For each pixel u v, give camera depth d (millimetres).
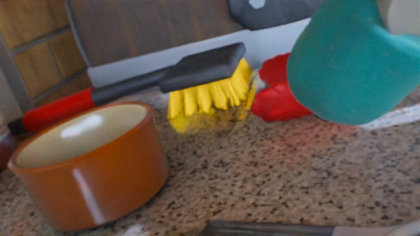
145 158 246
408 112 262
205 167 276
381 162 221
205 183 256
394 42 59
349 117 71
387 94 66
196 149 306
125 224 241
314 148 256
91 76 552
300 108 295
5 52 530
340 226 179
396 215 181
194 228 217
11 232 273
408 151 223
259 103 297
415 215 178
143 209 250
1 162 386
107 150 226
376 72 63
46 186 231
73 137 301
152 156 252
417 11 56
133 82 413
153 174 253
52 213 241
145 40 512
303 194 216
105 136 307
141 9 496
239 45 401
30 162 270
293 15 439
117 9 505
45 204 240
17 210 301
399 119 257
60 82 606
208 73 354
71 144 300
